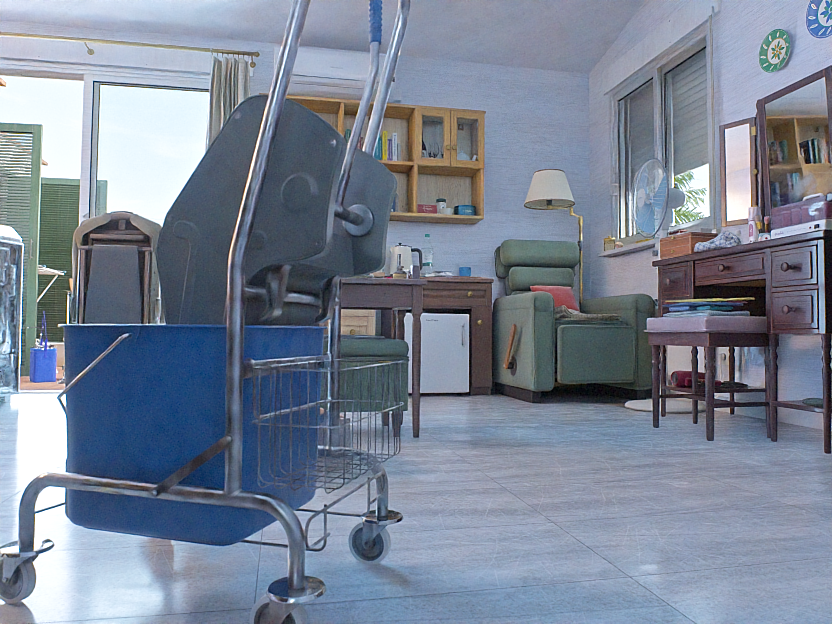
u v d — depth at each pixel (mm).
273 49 4160
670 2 3633
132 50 3954
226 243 859
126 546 1139
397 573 1027
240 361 796
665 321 2522
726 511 1384
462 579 1003
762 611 882
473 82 4442
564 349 3422
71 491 896
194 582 980
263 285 881
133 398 862
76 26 3909
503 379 3872
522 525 1286
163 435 847
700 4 3331
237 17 3909
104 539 1175
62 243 6899
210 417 826
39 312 6821
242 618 859
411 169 4194
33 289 5022
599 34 4202
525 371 3521
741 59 3055
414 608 896
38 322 6801
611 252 4109
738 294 2788
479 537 1210
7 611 865
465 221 4279
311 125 827
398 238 4292
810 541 1180
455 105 4409
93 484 848
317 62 4010
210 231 867
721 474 1748
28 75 3979
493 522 1306
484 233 4421
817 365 2597
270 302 860
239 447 792
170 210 889
